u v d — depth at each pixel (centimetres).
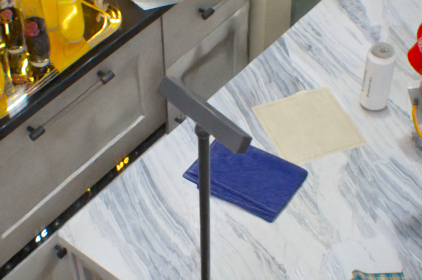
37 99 180.3
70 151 204.3
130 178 186.3
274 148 191.9
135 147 227.1
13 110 176.0
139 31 199.1
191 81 236.8
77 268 184.7
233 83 206.7
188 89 124.5
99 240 174.8
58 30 195.4
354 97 203.0
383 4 227.7
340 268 169.3
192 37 224.9
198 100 121.7
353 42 216.9
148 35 207.4
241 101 202.4
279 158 186.8
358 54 213.7
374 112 199.4
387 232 175.2
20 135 184.5
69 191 210.7
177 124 240.2
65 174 207.1
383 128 195.8
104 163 218.1
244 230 176.2
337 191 183.0
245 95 203.8
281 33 256.4
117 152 220.8
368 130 195.4
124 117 217.1
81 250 173.1
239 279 167.9
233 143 117.4
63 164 204.4
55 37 193.7
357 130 195.3
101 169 218.2
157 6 201.3
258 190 181.5
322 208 179.9
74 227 177.2
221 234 175.6
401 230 175.5
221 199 182.0
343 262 170.2
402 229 175.7
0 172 185.8
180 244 173.9
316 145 192.2
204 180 131.5
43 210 205.1
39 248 211.6
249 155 188.4
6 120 176.1
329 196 182.1
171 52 219.8
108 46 192.0
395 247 172.5
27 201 199.2
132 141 224.4
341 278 167.6
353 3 228.0
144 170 187.9
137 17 198.8
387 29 220.4
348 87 205.4
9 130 176.7
